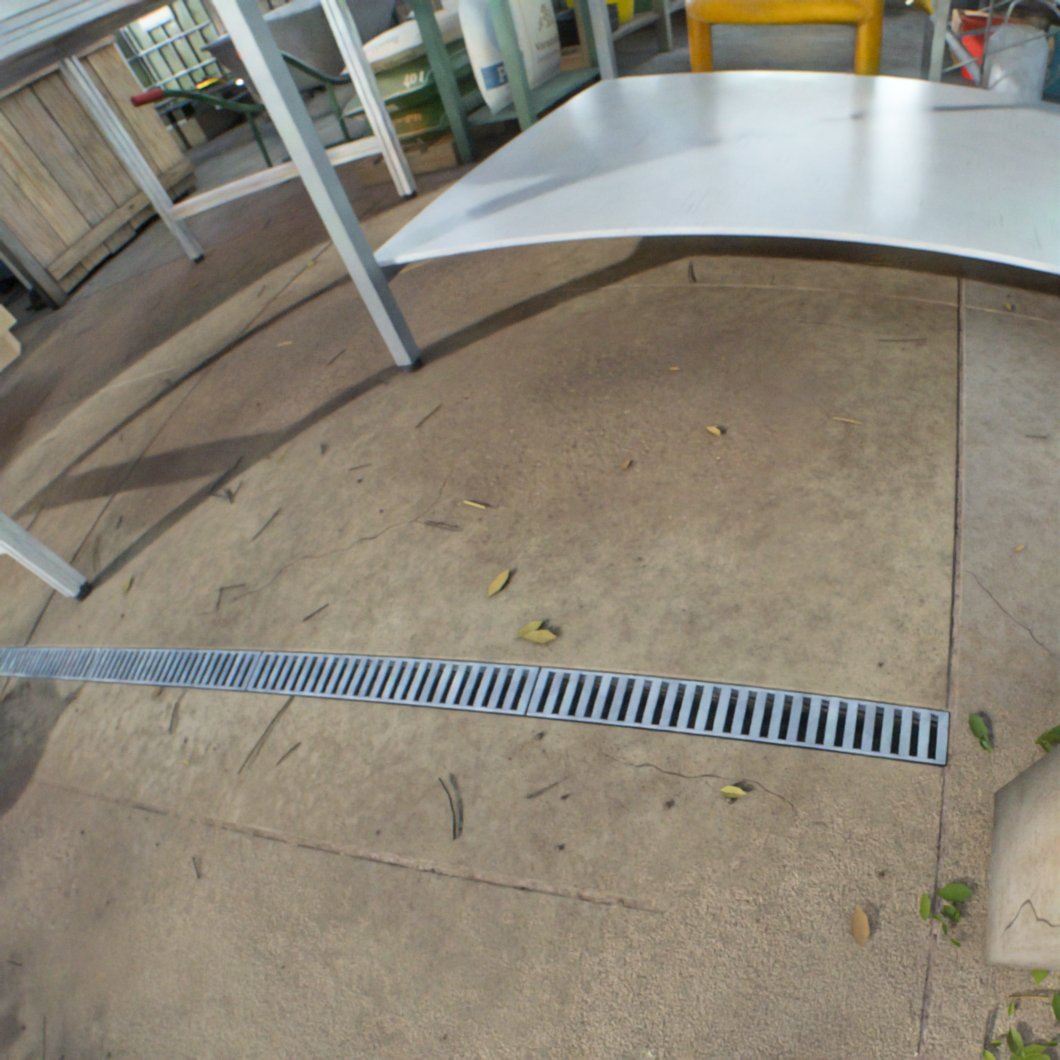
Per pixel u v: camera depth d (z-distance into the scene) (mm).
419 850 683
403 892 667
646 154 878
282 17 975
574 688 751
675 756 724
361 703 744
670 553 816
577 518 838
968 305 1038
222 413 984
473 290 1077
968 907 674
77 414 1074
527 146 940
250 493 888
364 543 833
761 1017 636
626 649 768
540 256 1118
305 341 1057
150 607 810
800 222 752
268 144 1957
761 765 722
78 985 603
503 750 724
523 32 1204
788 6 1071
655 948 656
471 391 945
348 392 968
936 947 661
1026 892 575
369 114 1047
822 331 991
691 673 757
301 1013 617
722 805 706
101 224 1426
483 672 780
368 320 1064
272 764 715
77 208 1307
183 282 1310
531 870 679
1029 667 769
